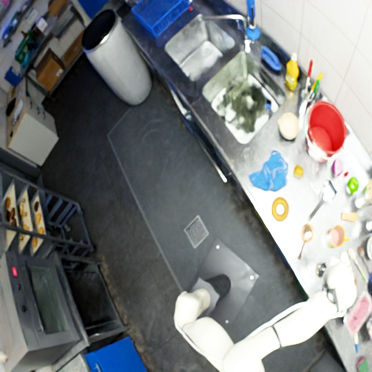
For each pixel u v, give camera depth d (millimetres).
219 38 1526
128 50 1998
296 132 1080
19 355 927
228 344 572
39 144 2806
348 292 411
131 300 2156
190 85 1376
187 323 766
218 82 1398
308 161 1065
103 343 1981
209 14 1470
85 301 2140
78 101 3040
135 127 2559
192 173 2226
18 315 992
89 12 2978
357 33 558
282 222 1053
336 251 929
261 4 1035
